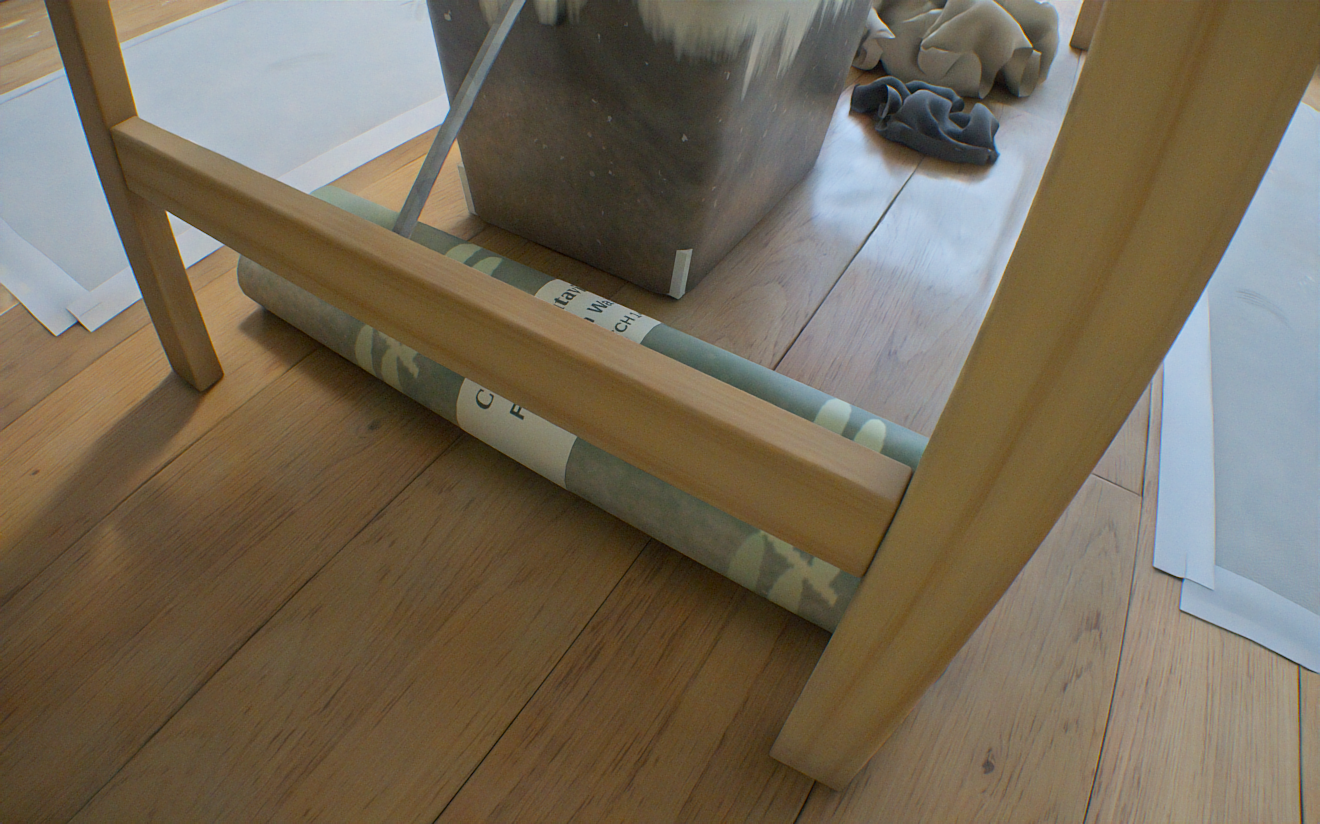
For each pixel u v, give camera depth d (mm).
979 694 379
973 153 827
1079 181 137
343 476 448
